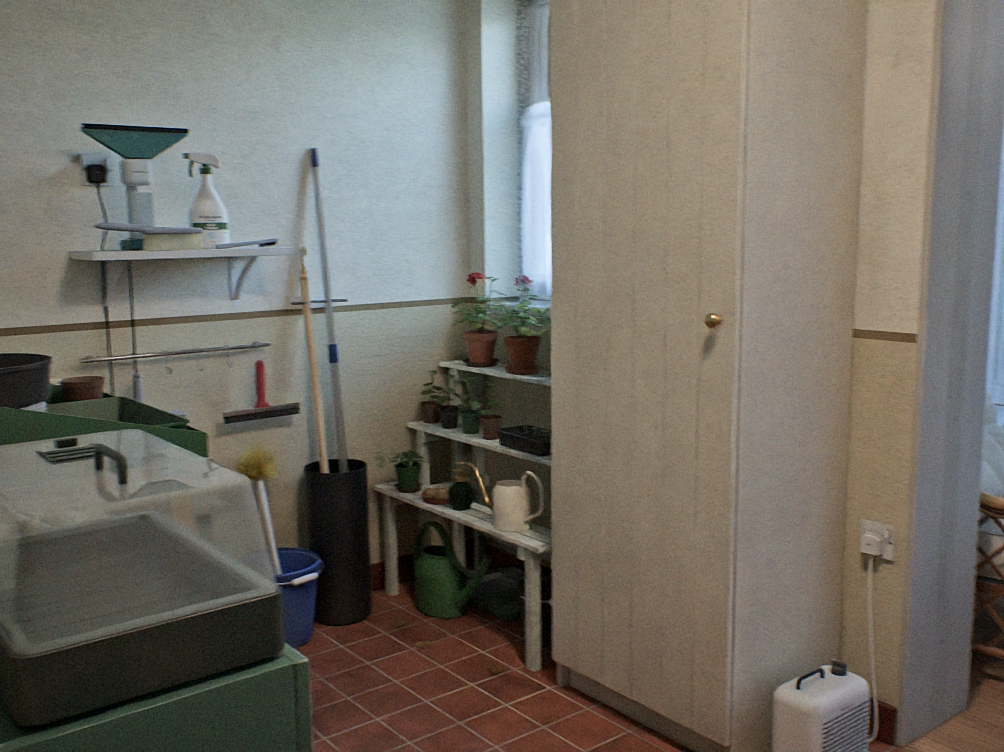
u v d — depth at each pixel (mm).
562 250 2511
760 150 2090
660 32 2184
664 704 2397
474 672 2834
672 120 2184
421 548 3501
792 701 2210
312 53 3115
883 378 2343
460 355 3605
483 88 3411
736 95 2043
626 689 2498
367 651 2983
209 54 2917
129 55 2779
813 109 2185
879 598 2414
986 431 3027
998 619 2671
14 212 2645
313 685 2768
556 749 2416
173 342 2949
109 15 2735
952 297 2306
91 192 2759
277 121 3070
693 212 2165
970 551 2505
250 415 3061
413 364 3484
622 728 2512
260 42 3008
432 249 3477
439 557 3225
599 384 2456
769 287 2163
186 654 1004
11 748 899
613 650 2521
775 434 2237
